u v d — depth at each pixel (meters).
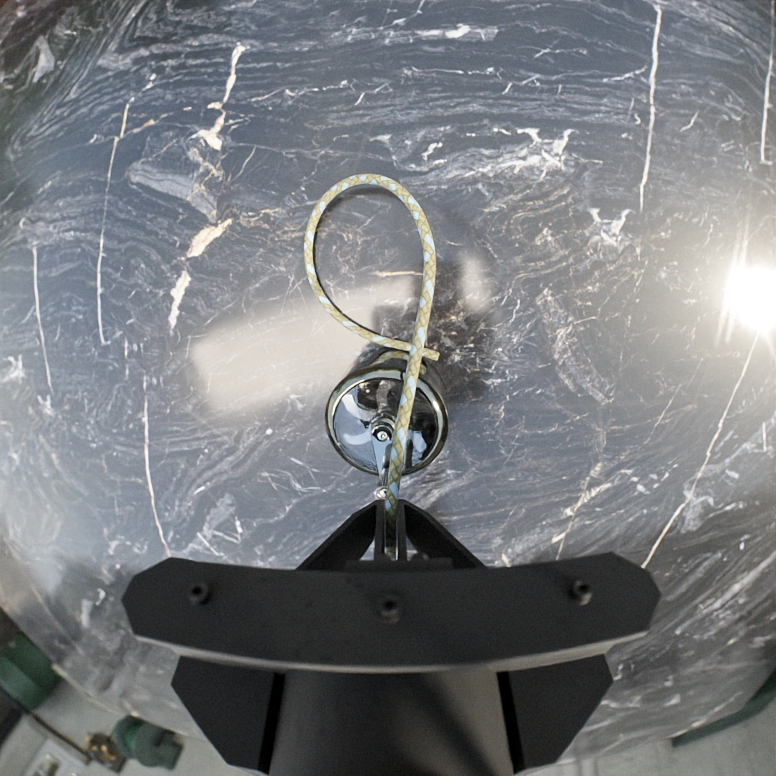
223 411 0.240
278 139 0.174
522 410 0.211
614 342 0.188
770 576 0.235
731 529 0.221
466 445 0.224
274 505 0.264
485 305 0.193
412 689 0.061
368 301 0.201
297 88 0.162
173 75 0.163
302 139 0.173
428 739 0.052
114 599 0.385
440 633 0.059
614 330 0.186
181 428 0.252
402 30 0.144
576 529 0.237
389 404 0.190
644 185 0.155
